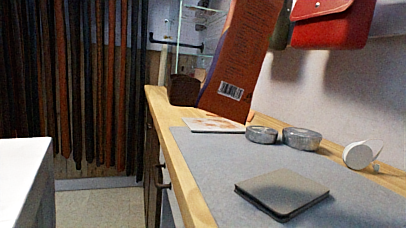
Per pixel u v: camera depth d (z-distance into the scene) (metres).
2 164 0.289
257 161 0.392
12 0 1.317
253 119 0.769
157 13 1.729
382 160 0.468
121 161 1.791
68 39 1.578
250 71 0.289
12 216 0.201
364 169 0.417
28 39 1.526
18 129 1.576
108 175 1.902
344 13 0.436
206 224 0.226
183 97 0.862
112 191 1.871
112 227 1.470
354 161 0.407
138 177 1.842
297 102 0.718
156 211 0.828
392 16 0.441
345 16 0.434
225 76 0.280
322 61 0.627
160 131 0.536
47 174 0.363
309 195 0.272
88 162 1.828
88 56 1.503
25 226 0.233
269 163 0.389
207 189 0.284
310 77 0.668
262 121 0.751
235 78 0.283
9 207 0.212
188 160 0.366
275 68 0.837
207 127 0.555
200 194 0.278
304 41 0.540
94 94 1.726
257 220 0.234
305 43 0.537
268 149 0.461
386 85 0.466
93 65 1.679
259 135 0.489
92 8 1.595
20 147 0.345
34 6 1.362
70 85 1.664
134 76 1.663
